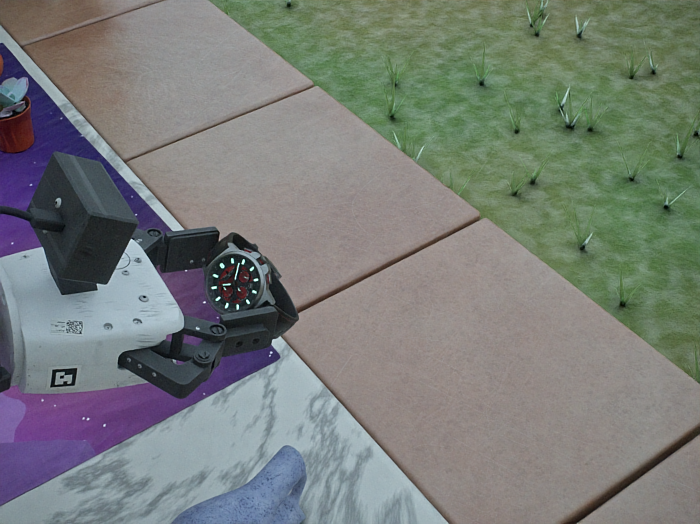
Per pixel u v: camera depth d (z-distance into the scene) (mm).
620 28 2762
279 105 1181
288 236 1002
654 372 857
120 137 1138
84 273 541
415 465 789
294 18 2842
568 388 846
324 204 1039
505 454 796
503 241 989
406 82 2575
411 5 2886
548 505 759
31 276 577
